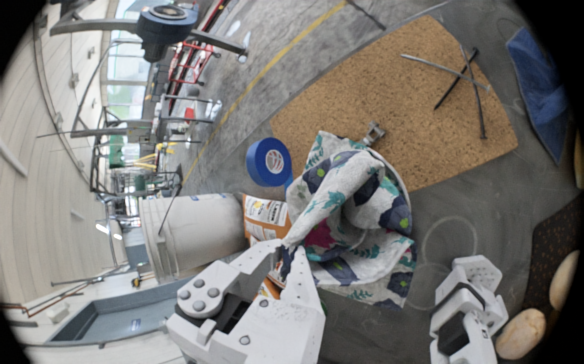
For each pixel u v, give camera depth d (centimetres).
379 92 20.0
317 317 6.2
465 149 12.9
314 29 112.1
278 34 142.0
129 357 28.8
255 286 10.2
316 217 12.6
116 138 470.7
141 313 105.2
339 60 23.6
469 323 5.1
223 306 6.7
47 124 91.1
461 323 5.9
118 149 473.8
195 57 349.3
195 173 334.8
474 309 6.0
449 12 6.9
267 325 5.6
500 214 9.6
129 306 113.6
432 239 17.4
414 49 14.2
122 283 178.8
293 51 132.8
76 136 156.0
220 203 44.9
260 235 35.9
